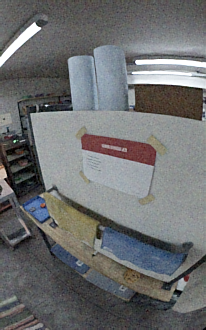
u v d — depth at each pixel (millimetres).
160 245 311
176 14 310
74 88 446
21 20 517
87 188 457
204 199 194
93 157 383
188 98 210
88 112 343
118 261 500
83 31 810
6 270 1082
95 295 820
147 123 249
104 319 527
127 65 1852
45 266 1197
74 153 439
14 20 494
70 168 482
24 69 1774
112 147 329
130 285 385
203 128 168
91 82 429
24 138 2307
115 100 357
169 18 389
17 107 2424
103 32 822
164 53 1089
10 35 679
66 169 501
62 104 566
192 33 437
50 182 628
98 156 369
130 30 726
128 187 335
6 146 2084
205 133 167
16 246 1452
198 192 203
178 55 1013
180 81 1763
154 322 318
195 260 215
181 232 250
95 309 659
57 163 527
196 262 212
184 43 664
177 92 225
